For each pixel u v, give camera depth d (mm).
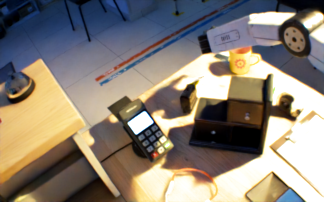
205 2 3041
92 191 804
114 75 2375
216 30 673
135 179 812
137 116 819
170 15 2947
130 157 870
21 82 594
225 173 774
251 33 551
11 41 3378
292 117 863
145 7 3014
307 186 690
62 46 2922
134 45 2647
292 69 2061
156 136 811
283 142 802
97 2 3597
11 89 585
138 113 823
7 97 612
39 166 664
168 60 2389
